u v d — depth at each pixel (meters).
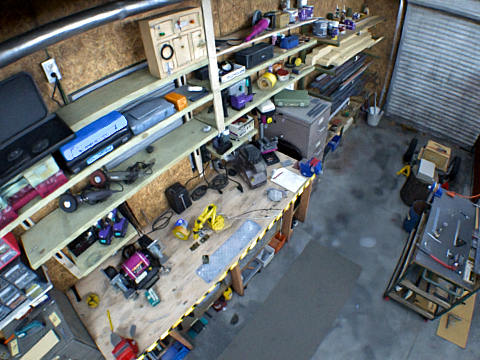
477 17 2.613
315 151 2.811
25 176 0.929
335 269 2.601
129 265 1.610
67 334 1.172
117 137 1.263
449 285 1.870
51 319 1.226
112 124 1.221
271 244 2.838
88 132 1.169
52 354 1.073
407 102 4.325
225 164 2.628
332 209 3.205
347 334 2.087
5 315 1.086
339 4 3.205
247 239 1.982
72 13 1.046
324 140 2.913
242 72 1.870
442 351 1.806
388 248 2.721
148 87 1.291
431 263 1.683
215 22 1.801
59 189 1.096
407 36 3.691
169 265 1.830
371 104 4.903
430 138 4.205
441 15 3.144
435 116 4.087
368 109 4.381
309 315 2.261
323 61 2.897
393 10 3.626
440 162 3.177
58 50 1.075
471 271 1.556
